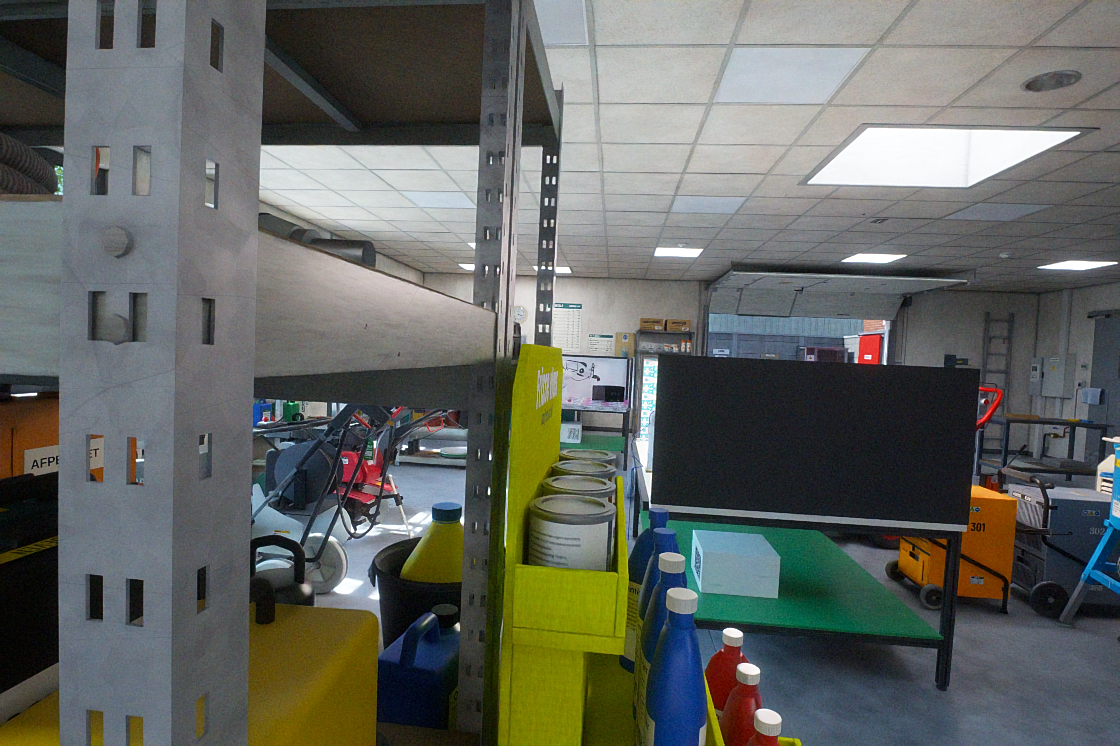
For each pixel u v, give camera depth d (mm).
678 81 2868
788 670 2582
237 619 241
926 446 2415
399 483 5797
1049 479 7557
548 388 925
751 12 2266
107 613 206
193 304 207
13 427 1143
